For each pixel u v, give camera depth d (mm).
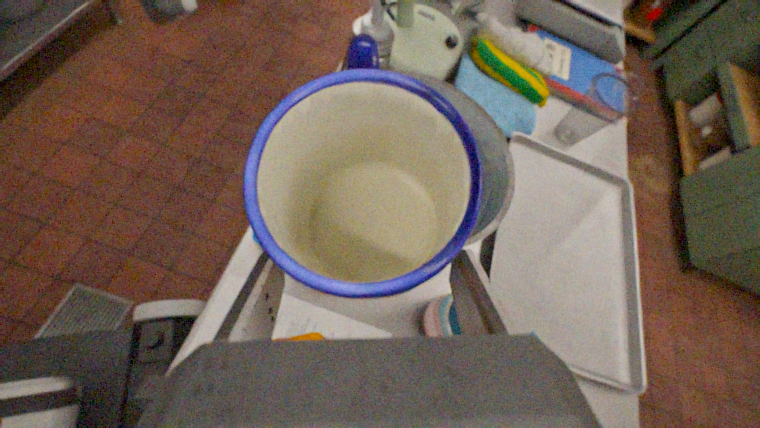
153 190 1311
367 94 138
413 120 148
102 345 945
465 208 117
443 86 534
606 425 487
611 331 550
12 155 1236
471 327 124
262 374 79
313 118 143
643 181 2058
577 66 803
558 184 653
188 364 82
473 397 76
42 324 1063
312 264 166
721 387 1605
